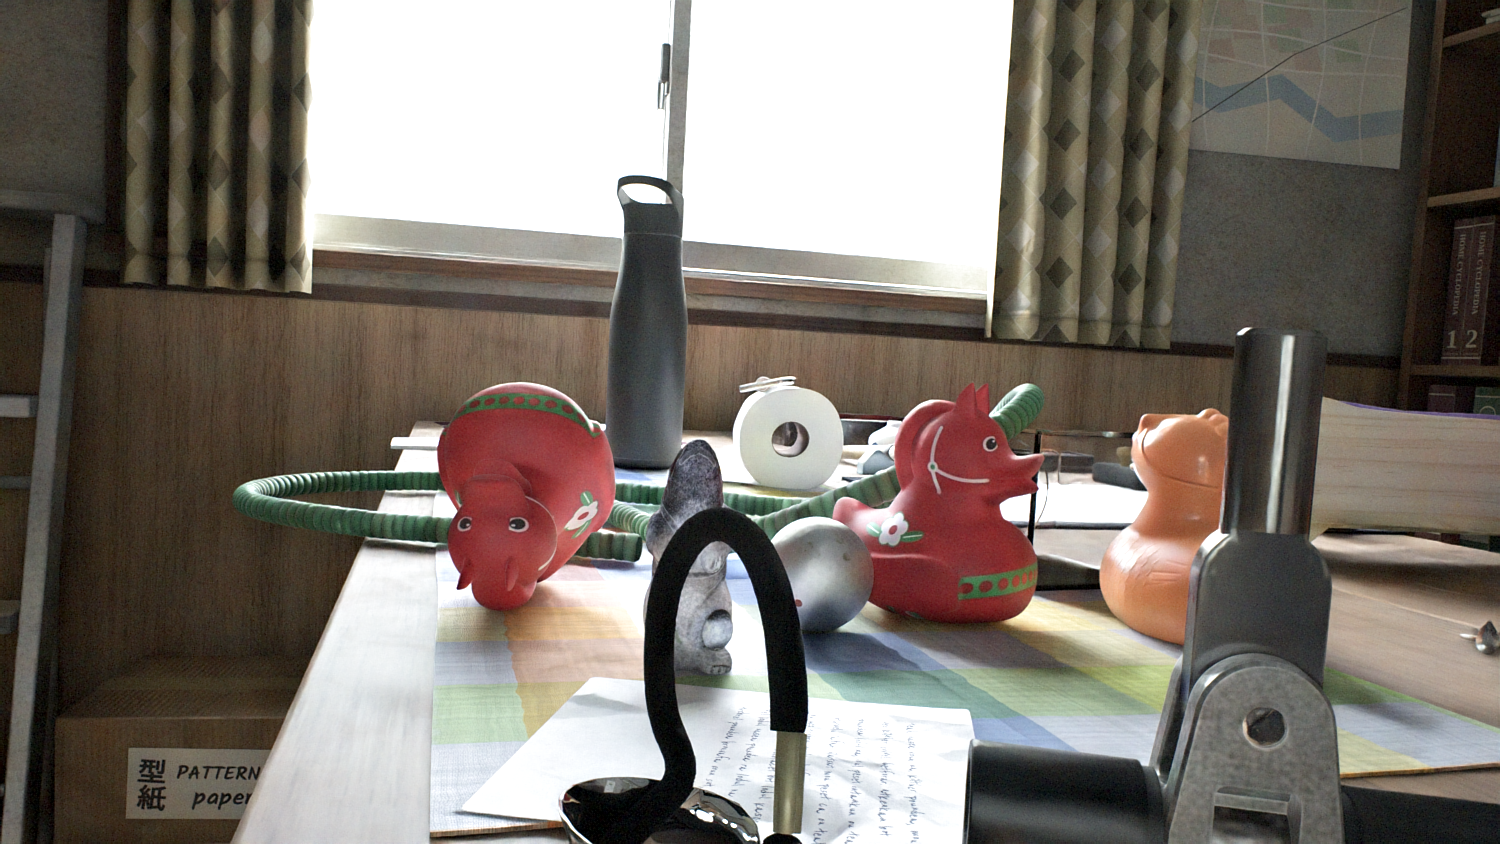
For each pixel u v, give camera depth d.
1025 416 0.476
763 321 1.611
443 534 0.525
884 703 0.311
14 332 1.352
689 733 0.276
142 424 1.400
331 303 1.448
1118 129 1.657
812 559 0.374
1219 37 1.779
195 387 1.413
